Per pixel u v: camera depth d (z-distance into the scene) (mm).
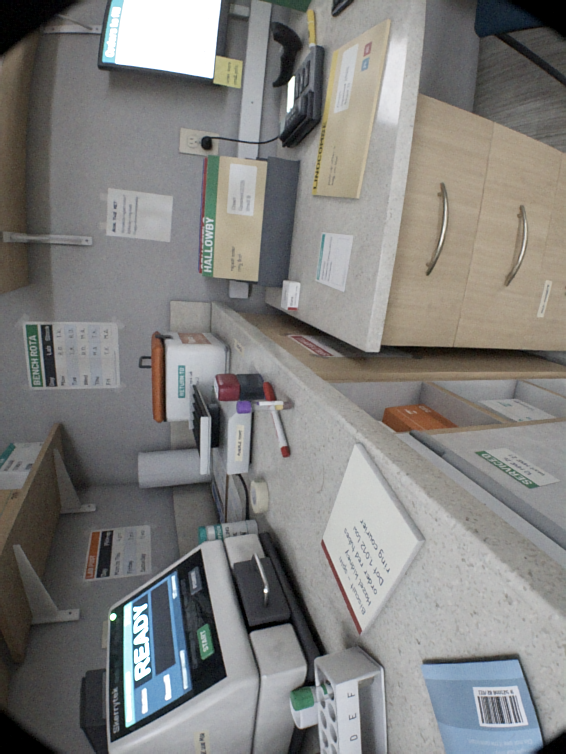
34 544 826
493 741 180
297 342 870
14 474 909
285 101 1031
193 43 871
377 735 308
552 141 1012
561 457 417
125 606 535
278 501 582
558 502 325
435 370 752
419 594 269
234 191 944
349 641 370
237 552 552
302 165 922
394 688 295
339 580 376
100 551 989
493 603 206
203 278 1179
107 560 963
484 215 720
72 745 525
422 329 757
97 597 850
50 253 1011
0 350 1041
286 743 459
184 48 869
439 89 1223
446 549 244
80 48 859
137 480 1321
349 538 355
